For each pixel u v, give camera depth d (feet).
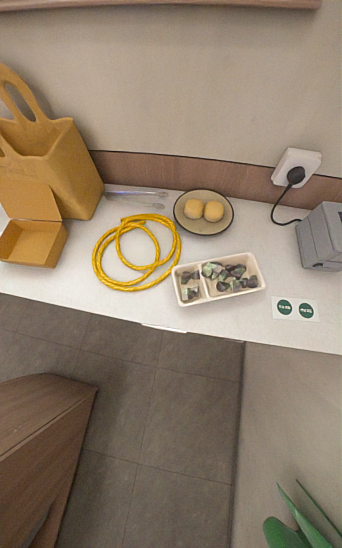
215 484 2.940
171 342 3.943
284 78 0.878
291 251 1.541
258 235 1.611
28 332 4.076
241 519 2.469
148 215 1.687
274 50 0.790
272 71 0.863
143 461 3.105
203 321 1.336
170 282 1.460
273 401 2.381
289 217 1.685
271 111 1.034
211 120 1.155
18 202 1.440
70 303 1.412
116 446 3.205
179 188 1.825
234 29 0.753
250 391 3.135
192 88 1.003
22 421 1.962
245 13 0.703
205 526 2.716
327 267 1.375
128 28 0.806
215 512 2.785
